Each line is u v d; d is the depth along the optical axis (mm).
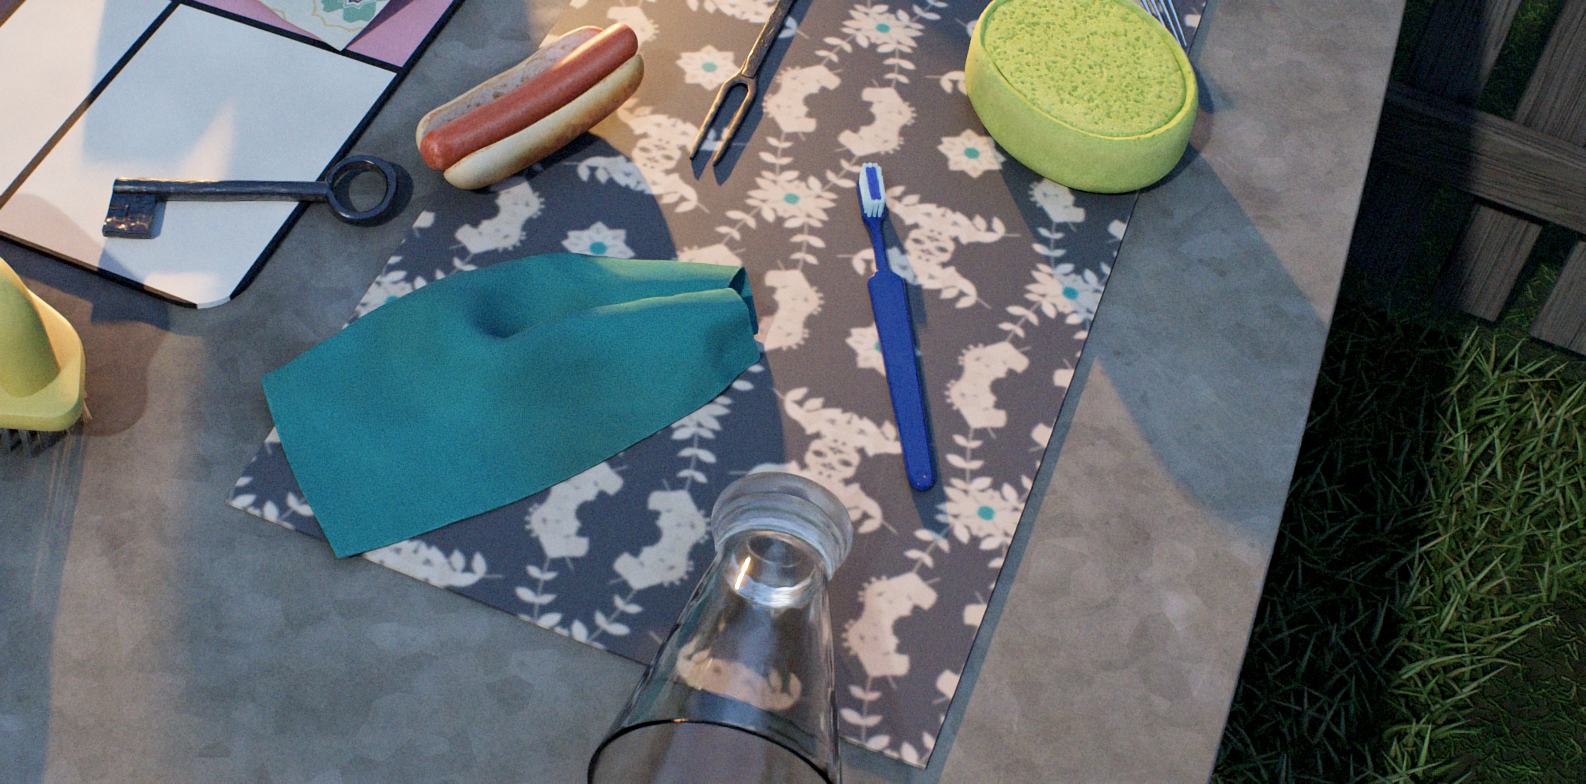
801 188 1015
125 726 793
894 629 857
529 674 828
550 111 999
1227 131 1078
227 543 853
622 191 1002
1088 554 893
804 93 1060
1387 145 2171
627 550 869
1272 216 1040
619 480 892
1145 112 1018
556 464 892
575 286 941
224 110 1010
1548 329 2313
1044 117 1007
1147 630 871
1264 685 2084
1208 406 954
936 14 1111
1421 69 2132
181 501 864
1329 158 1073
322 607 838
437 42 1061
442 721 810
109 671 808
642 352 915
